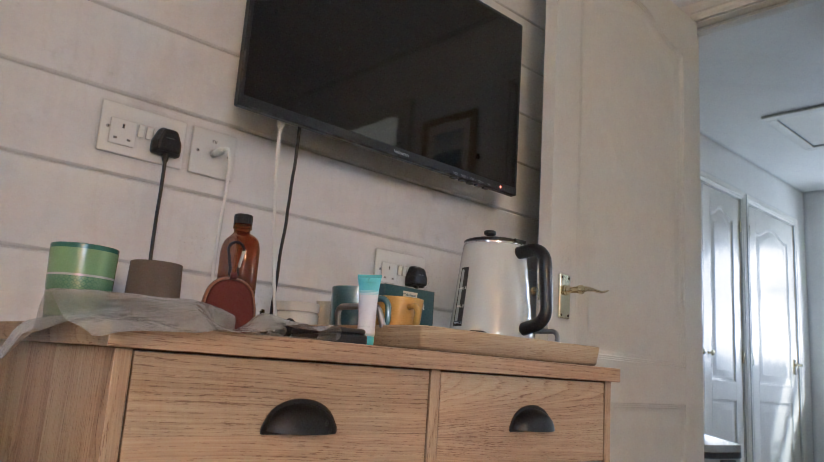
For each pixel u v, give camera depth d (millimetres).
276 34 1237
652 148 2064
